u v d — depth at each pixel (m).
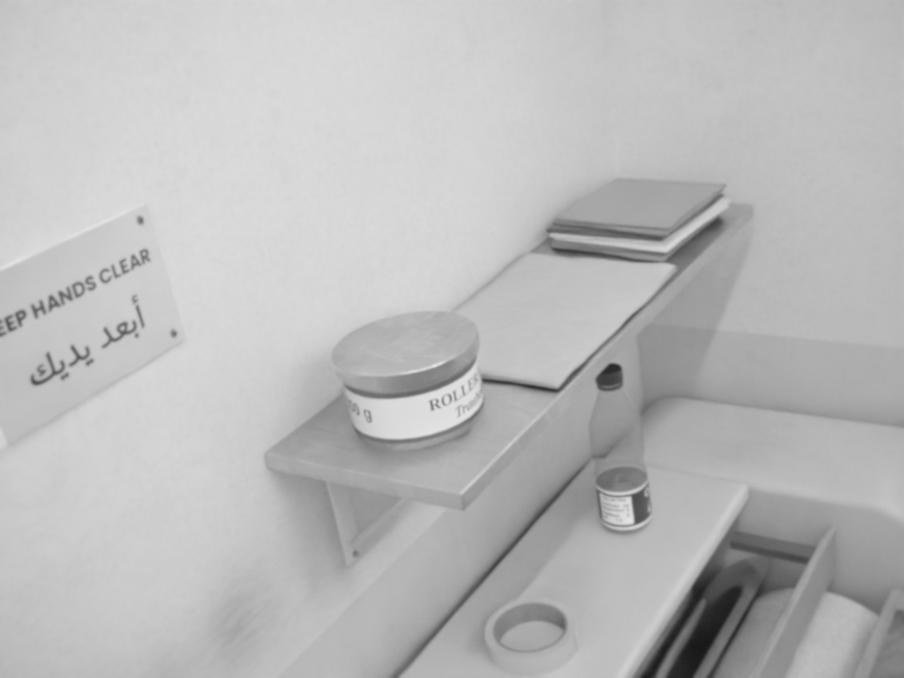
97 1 0.824
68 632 0.859
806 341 1.534
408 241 1.176
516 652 1.160
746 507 1.438
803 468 1.424
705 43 1.427
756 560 1.421
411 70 1.151
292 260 1.029
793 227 1.471
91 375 0.848
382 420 0.971
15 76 0.774
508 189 1.333
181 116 0.902
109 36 0.836
